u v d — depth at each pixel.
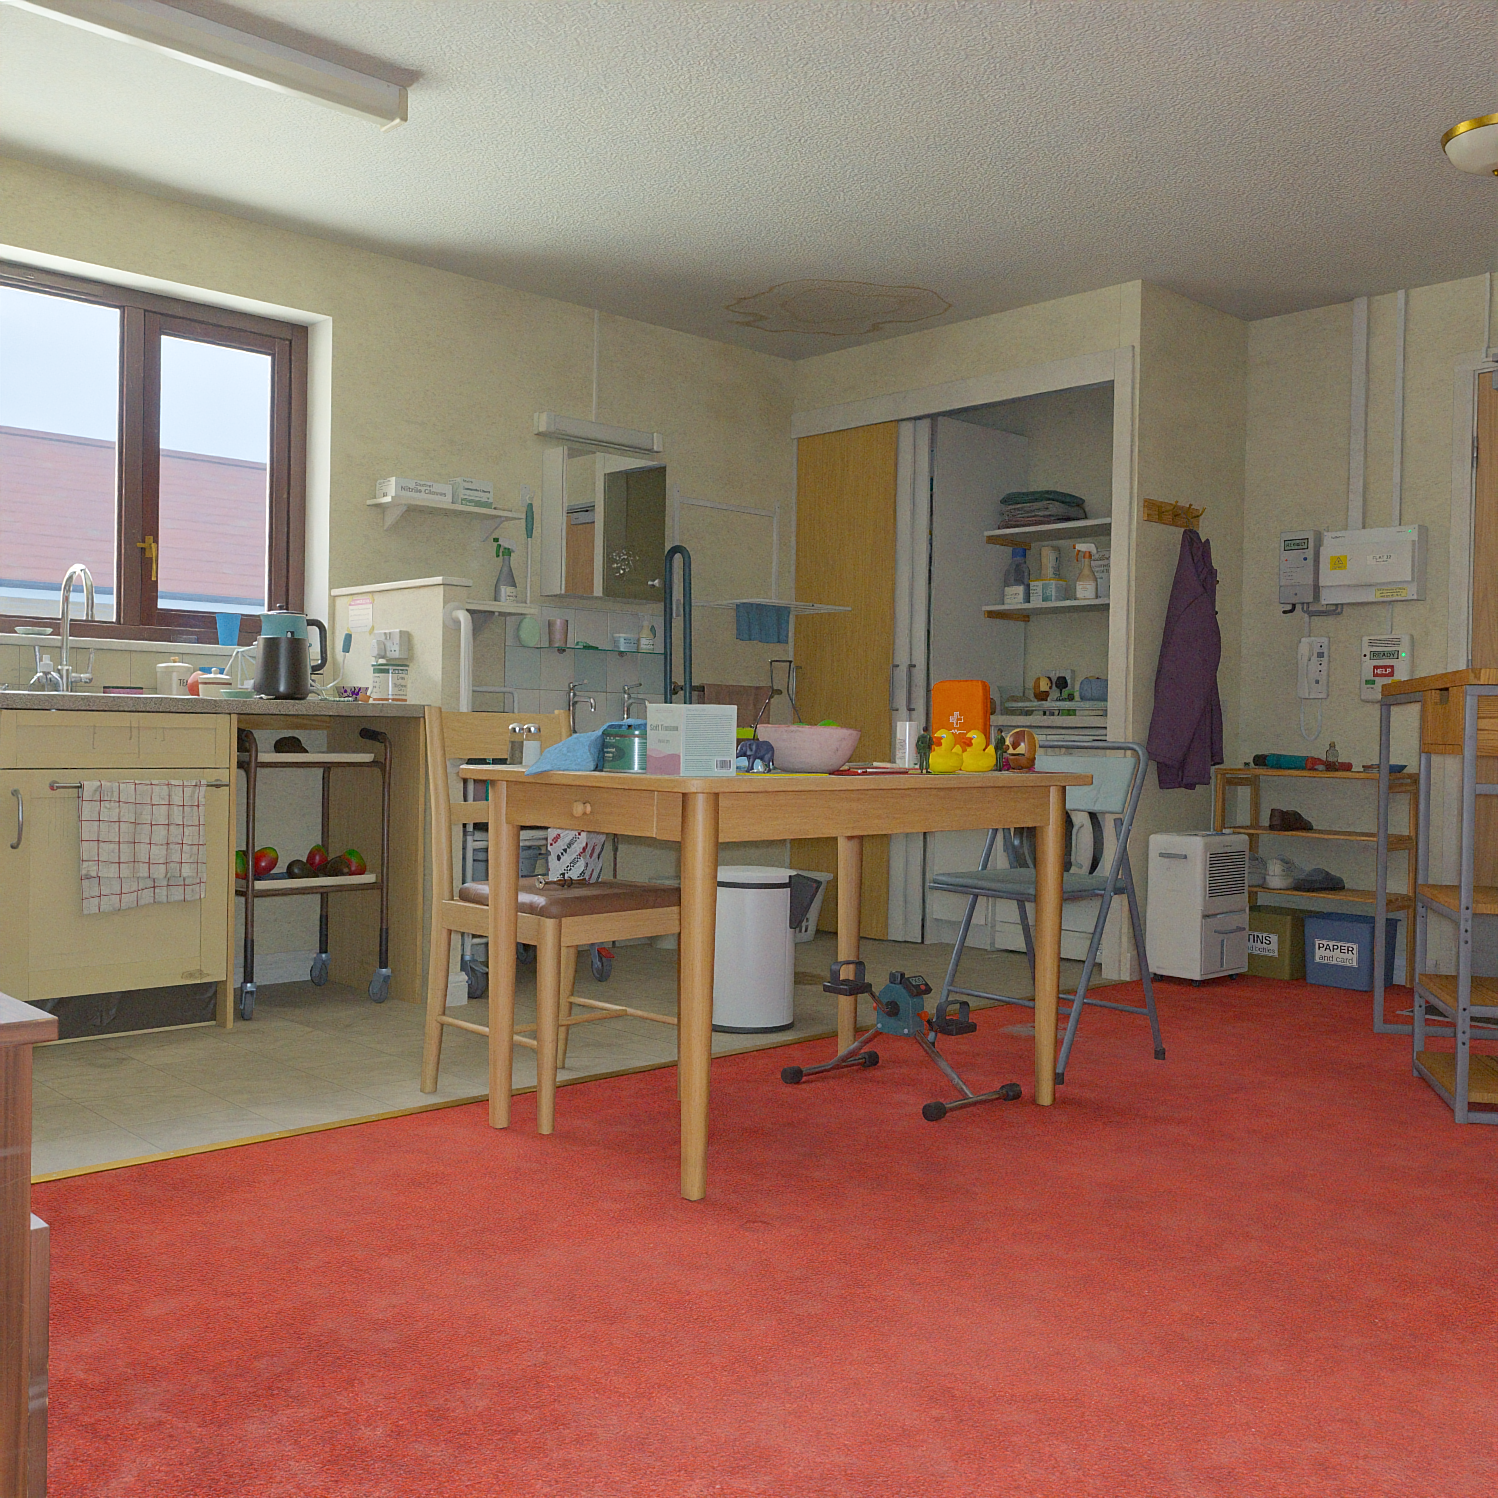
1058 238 4.604
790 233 4.604
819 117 3.731
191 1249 2.310
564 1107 3.215
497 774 2.907
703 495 5.864
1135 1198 2.653
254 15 3.247
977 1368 1.929
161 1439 1.699
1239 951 5.039
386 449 4.910
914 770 3.225
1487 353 4.855
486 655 5.193
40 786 3.629
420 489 4.842
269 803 4.659
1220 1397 1.857
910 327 5.644
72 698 3.662
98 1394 1.809
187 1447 1.681
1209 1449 1.721
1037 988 3.306
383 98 3.555
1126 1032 4.145
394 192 4.312
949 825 3.040
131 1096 3.235
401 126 3.835
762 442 6.077
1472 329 4.905
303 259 4.697
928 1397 1.842
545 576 5.315
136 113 3.784
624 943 5.623
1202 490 5.288
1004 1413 1.803
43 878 3.646
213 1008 4.004
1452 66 3.385
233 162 4.103
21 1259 1.339
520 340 5.261
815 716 6.102
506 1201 2.572
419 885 4.355
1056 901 3.291
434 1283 2.188
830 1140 2.994
